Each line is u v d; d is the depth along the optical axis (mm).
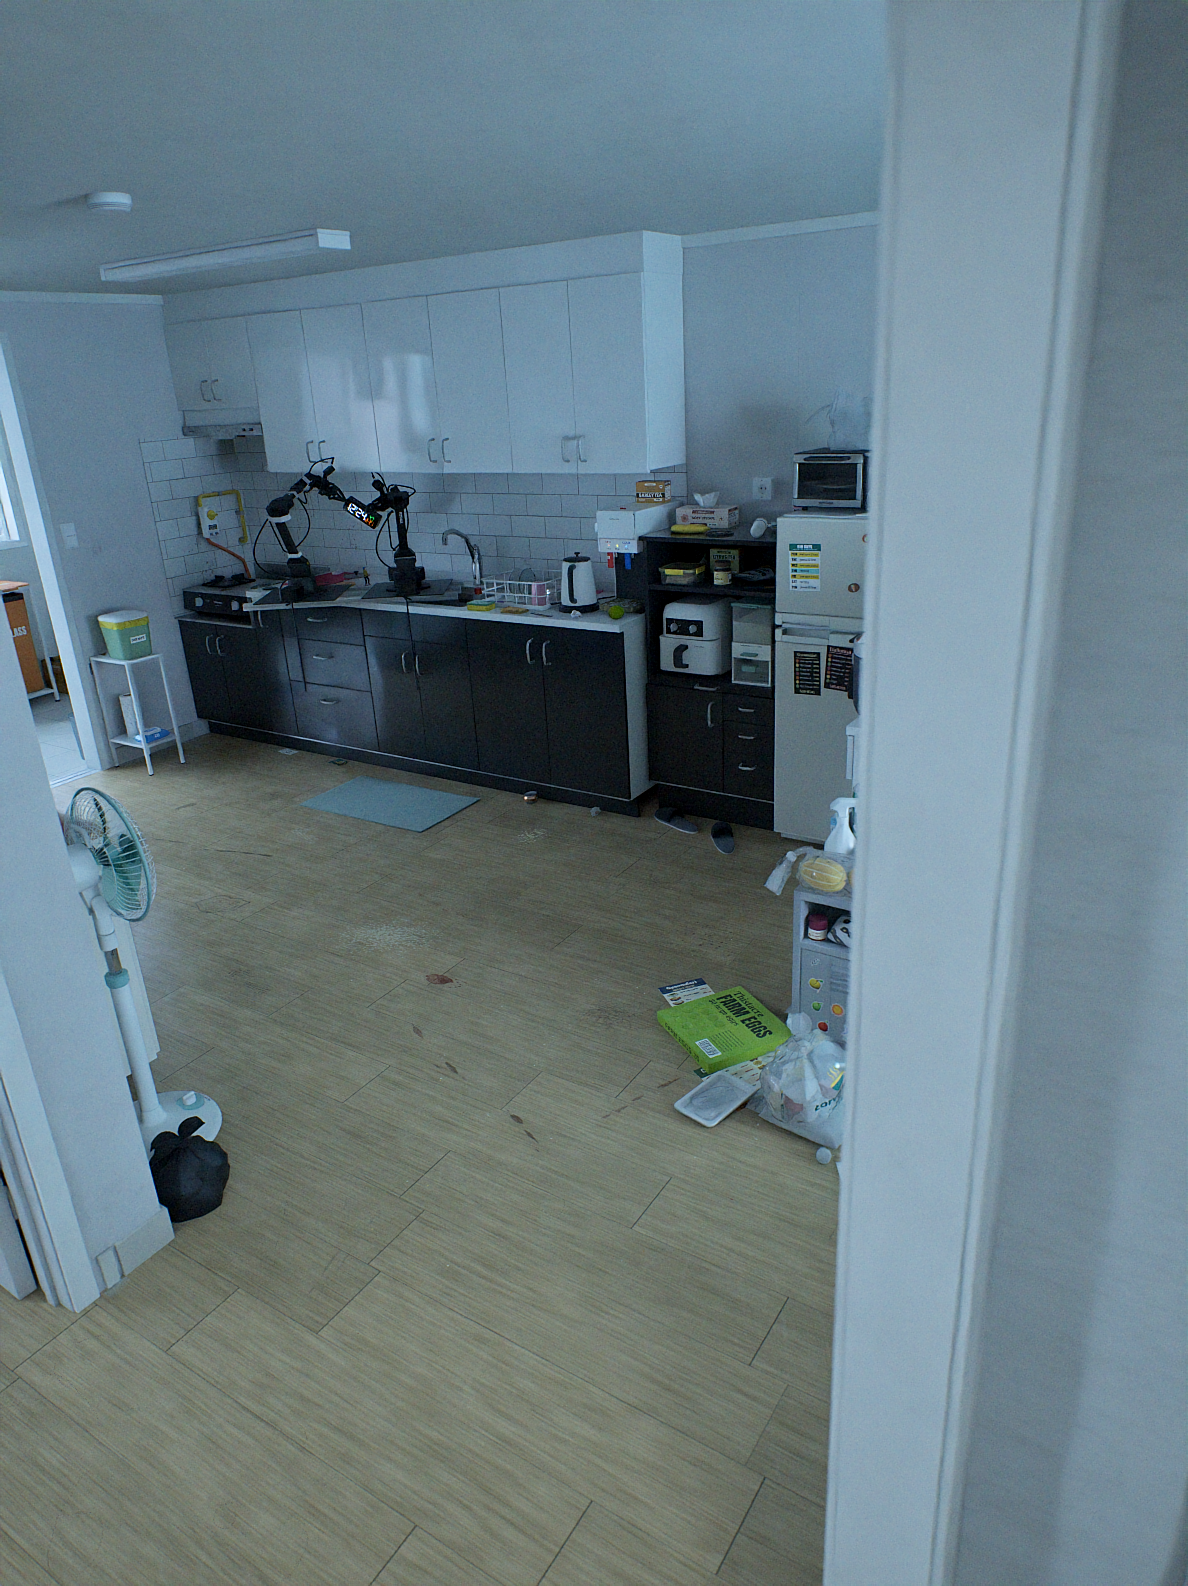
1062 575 802
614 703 4406
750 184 3072
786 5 1545
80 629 5359
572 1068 2980
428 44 1635
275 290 5000
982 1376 1134
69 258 3842
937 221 655
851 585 3727
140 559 5576
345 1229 2454
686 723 4401
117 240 3473
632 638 4344
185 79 1744
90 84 1741
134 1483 1903
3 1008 2017
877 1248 958
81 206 2830
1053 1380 1086
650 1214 2449
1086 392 768
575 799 4783
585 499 4815
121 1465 1936
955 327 670
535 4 1484
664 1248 2352
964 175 639
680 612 4277
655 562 4324
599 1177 2571
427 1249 2385
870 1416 1035
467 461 4706
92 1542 1808
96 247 3605
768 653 4134
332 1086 2959
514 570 4830
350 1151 2704
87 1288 2274
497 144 2364
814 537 3751
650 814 4652
